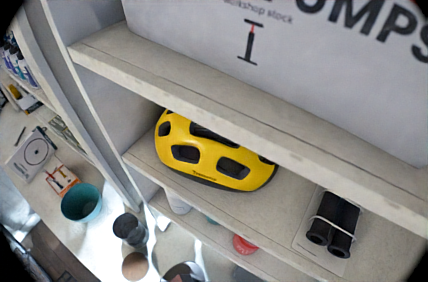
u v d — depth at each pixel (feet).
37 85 1.755
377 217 1.235
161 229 2.975
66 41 0.763
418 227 0.434
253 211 1.228
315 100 0.568
